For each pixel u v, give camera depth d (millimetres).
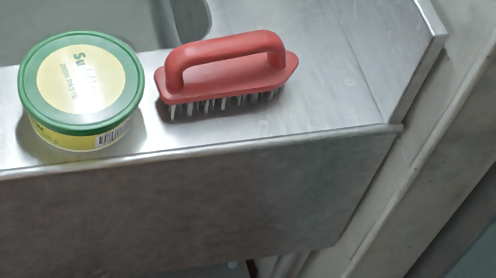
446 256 1005
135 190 847
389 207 899
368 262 1038
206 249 1005
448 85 749
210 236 975
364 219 984
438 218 956
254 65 831
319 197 936
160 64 874
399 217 933
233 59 835
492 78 710
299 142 813
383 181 917
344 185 921
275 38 797
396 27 780
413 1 740
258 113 836
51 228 888
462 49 717
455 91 738
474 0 688
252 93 836
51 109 768
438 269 1029
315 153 845
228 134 819
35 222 870
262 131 822
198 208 906
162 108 837
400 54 778
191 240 975
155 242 963
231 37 791
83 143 782
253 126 826
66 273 996
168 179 839
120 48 818
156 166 812
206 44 784
